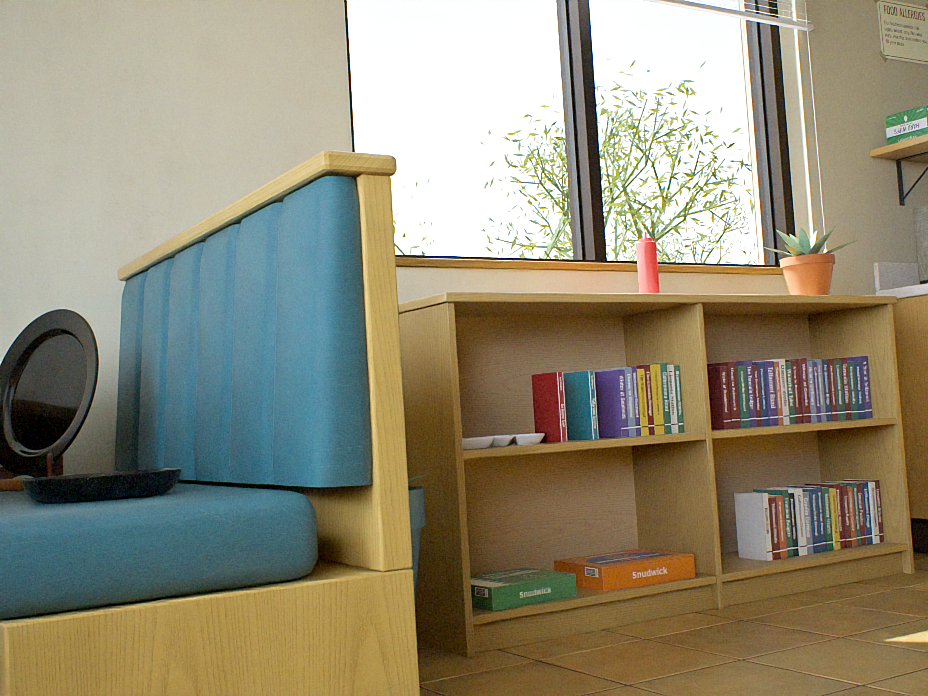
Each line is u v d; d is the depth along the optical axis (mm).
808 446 3608
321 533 1713
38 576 1313
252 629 1437
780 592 3089
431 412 2659
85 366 2116
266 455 1683
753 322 3528
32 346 2224
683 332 3036
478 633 2583
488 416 2989
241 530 1445
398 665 1539
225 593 1427
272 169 2750
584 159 3379
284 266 1653
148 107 2603
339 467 1524
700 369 2982
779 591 3088
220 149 2685
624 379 2941
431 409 2659
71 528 1341
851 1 3938
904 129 3874
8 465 2137
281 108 2777
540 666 2408
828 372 3352
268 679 1442
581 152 3391
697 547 3004
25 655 1295
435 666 2468
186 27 2668
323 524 1706
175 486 1867
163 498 1534
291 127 2786
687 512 3035
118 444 2430
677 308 3055
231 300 1871
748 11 3907
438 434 2632
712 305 3088
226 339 1867
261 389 1704
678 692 2122
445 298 2574
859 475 3492
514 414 3033
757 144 3881
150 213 2584
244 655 1429
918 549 3763
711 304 3055
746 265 3665
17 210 2434
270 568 1462
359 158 1567
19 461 2126
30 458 2112
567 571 2933
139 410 2337
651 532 3164
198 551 1414
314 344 1543
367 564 1578
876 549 3275
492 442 2786
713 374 3147
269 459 1681
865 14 3972
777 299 3130
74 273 2484
